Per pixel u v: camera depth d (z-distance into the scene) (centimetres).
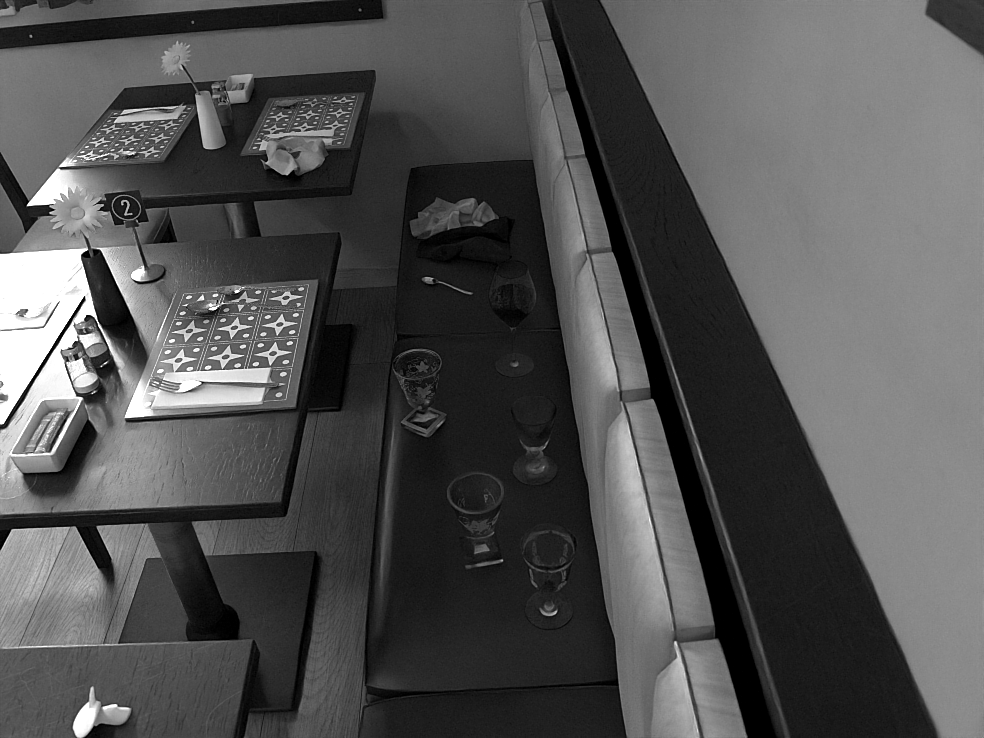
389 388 177.2
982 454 48.2
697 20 105.4
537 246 215.2
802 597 62.9
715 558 87.7
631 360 93.1
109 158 197.5
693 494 96.3
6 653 94.0
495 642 127.2
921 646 56.5
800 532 67.7
